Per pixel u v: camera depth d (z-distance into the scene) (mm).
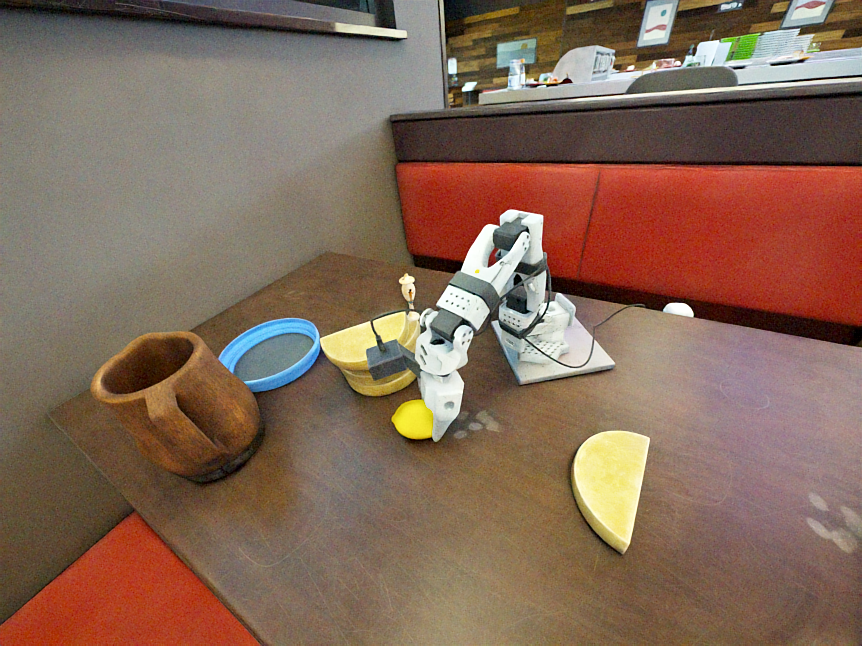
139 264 616
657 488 362
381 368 360
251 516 377
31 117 468
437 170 1123
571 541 329
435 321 353
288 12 792
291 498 390
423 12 1163
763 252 812
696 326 574
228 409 393
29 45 452
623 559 313
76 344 565
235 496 399
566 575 307
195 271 704
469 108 1004
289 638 289
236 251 772
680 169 809
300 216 906
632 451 371
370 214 1163
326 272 888
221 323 725
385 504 375
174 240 657
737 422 418
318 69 851
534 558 320
